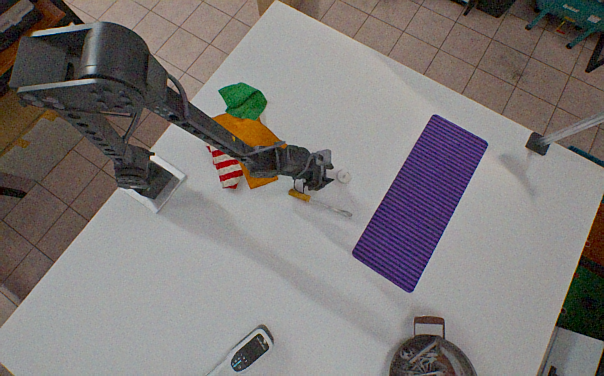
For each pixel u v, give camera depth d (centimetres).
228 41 187.9
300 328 68.2
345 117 83.3
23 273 149.3
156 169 71.6
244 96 81.9
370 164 79.3
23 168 149.5
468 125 82.2
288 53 89.6
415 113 83.4
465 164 78.6
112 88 27.3
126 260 73.0
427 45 185.4
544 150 78.6
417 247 72.7
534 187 77.0
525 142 80.6
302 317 68.9
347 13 193.1
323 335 67.8
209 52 185.7
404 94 85.2
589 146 165.1
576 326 90.1
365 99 84.9
